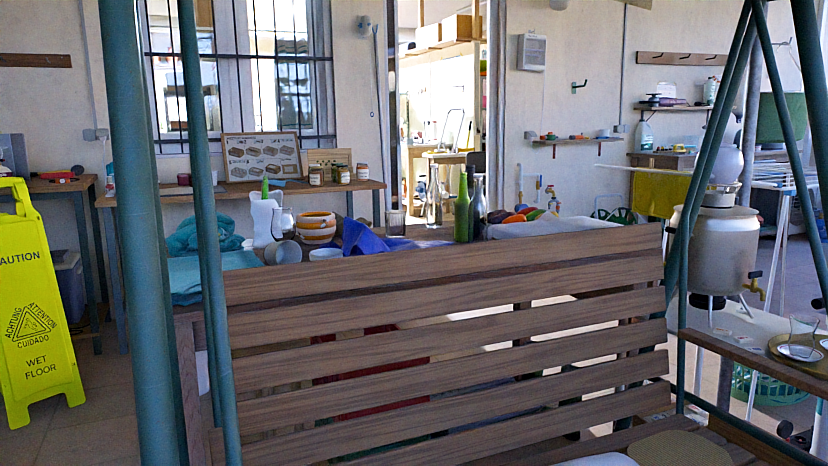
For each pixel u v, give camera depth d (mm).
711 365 2704
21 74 3072
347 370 1083
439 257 1154
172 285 1378
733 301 1768
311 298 1395
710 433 1305
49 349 2339
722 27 4993
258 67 3543
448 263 1162
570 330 3167
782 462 1466
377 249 1733
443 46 6766
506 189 4404
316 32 3763
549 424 1265
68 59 3127
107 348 3015
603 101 4624
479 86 6316
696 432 1310
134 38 645
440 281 1529
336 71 3734
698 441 1264
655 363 1383
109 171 3204
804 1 1103
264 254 1658
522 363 1235
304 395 1052
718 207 1552
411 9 8870
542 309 1253
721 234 1498
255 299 1015
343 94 3778
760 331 1523
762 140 1727
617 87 4656
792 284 3944
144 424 611
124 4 640
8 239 2257
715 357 2791
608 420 1329
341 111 3792
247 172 3430
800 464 1424
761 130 1716
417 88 7653
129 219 621
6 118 3079
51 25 3087
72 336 2869
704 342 1290
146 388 612
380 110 3811
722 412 1368
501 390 1216
